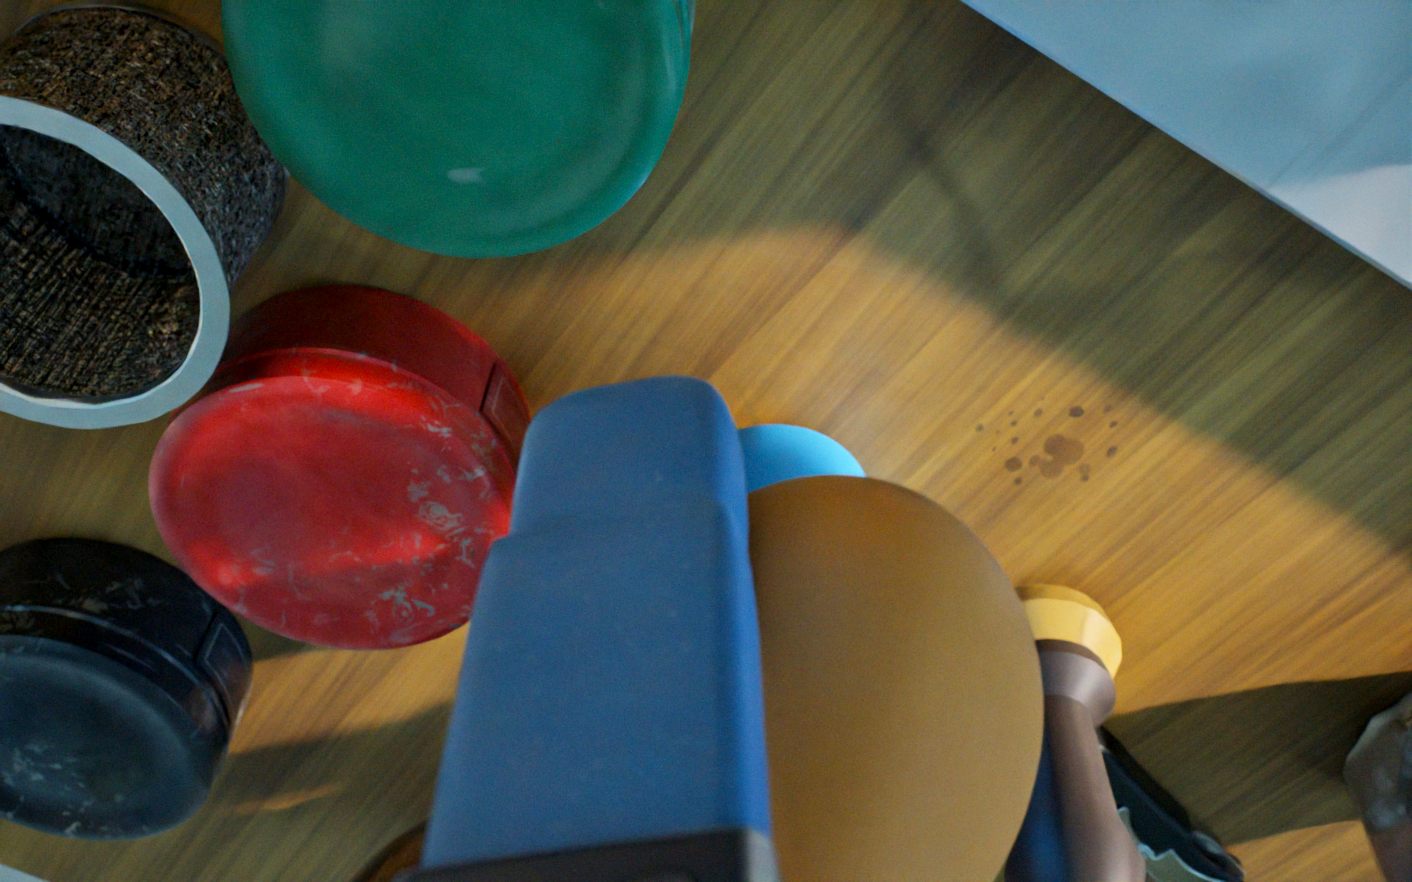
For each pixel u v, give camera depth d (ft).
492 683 0.312
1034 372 1.203
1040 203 1.108
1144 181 1.091
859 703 0.389
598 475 0.383
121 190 1.135
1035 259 1.138
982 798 0.406
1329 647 1.375
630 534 0.351
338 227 1.158
